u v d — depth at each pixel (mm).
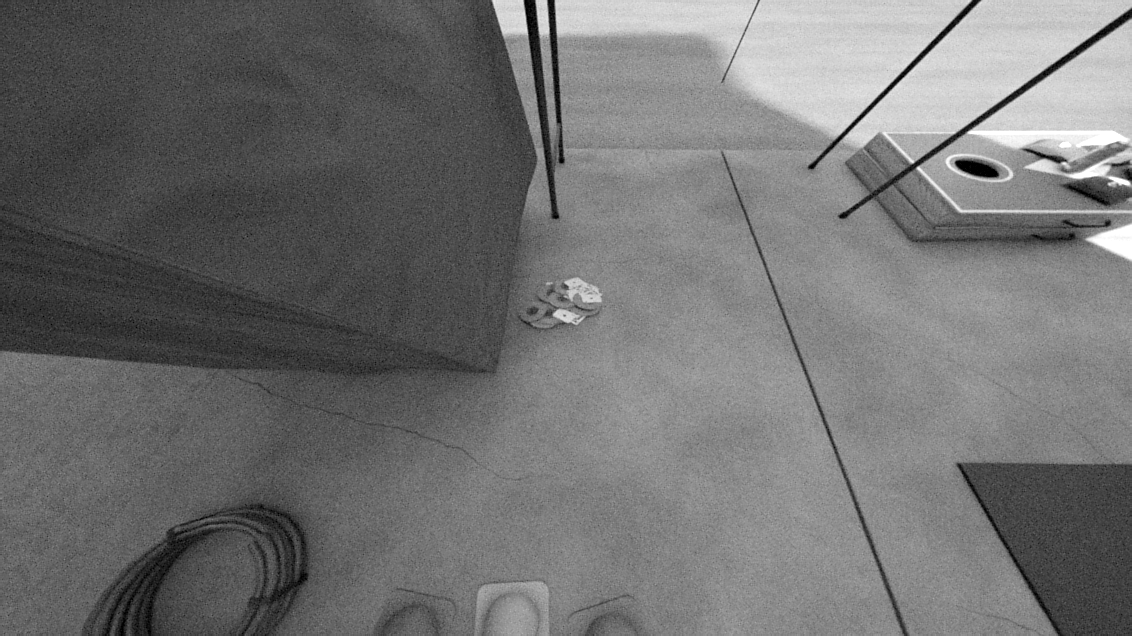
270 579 526
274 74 200
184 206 151
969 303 907
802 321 879
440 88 415
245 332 293
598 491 658
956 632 538
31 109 111
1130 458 682
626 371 803
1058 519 618
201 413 755
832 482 663
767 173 1257
